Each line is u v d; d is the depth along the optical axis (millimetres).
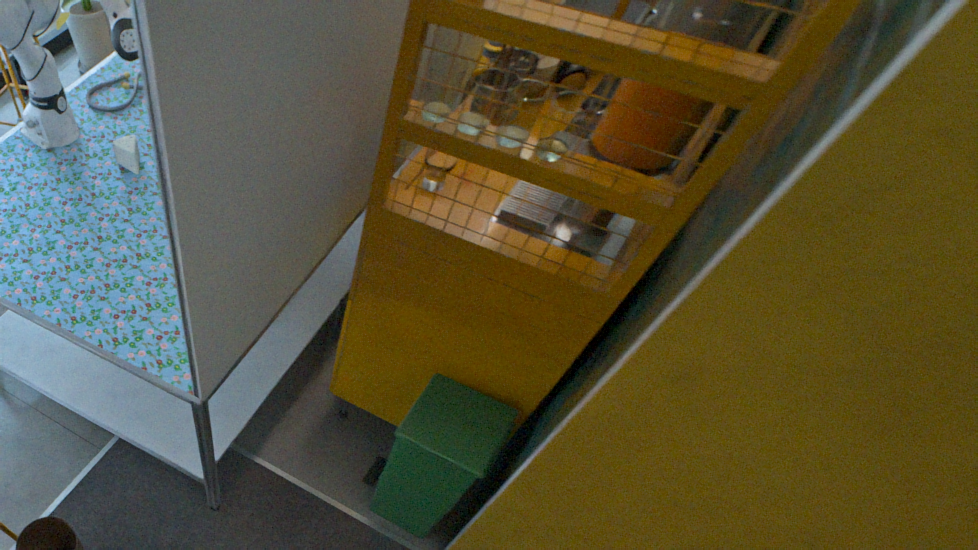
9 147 1808
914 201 598
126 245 1584
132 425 1884
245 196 1037
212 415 1892
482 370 1528
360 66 1172
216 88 814
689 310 812
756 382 836
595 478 1174
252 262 1200
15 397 2246
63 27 3377
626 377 952
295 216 1270
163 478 2057
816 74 845
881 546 924
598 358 1203
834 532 953
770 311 754
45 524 1760
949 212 589
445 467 1499
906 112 554
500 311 1352
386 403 1880
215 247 1037
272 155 1046
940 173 572
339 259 2203
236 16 774
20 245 1598
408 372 1702
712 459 979
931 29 519
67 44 3423
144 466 2083
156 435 1863
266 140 1002
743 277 742
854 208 629
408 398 1795
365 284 1530
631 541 1260
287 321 2068
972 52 505
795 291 721
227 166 938
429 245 1324
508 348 1422
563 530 1368
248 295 1267
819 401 806
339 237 1645
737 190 889
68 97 1924
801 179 635
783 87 800
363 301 1583
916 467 800
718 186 1062
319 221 1409
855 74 664
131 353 1406
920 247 622
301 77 996
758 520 1022
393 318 1567
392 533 1929
